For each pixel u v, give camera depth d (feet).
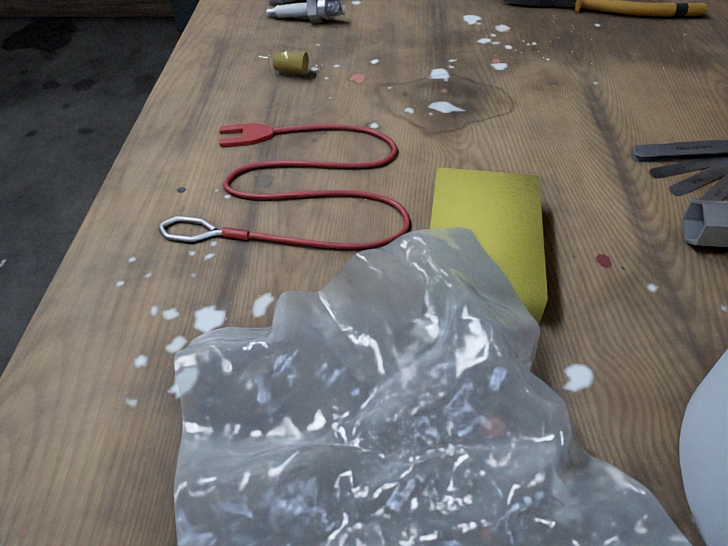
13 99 6.886
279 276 1.071
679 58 1.565
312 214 1.181
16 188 5.784
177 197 1.225
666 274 1.055
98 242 1.140
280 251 1.113
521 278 0.958
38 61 7.482
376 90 1.488
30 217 5.493
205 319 1.006
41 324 1.008
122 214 1.193
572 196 1.202
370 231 1.145
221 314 1.013
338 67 1.569
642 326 0.979
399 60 1.587
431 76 1.526
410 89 1.488
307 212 1.185
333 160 1.298
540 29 1.690
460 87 1.490
